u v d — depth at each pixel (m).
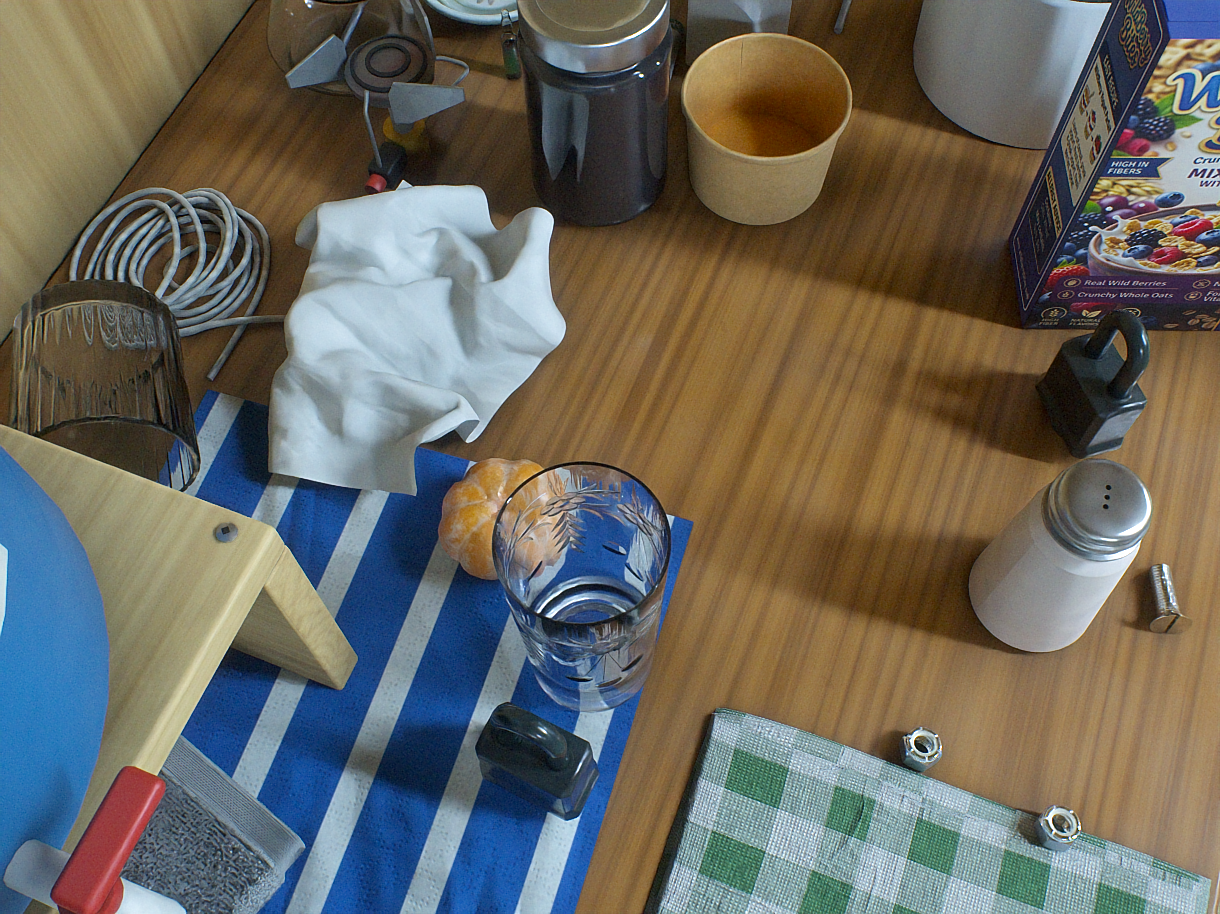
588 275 0.661
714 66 0.664
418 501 0.598
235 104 0.724
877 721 0.544
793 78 0.676
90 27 0.638
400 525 0.592
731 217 0.673
